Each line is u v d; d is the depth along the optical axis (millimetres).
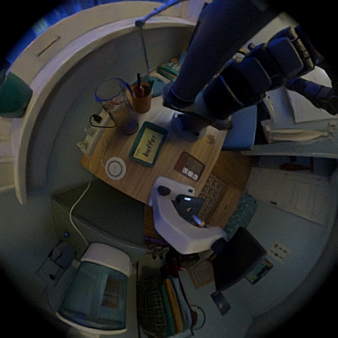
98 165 272
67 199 176
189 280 655
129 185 311
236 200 1097
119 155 289
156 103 294
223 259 75
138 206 505
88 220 188
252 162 1636
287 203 471
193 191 340
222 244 90
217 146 383
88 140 222
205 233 110
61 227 122
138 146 294
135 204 507
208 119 148
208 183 1272
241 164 1480
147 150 303
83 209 208
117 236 214
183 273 810
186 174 355
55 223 112
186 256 896
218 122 167
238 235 83
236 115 399
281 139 399
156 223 143
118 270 111
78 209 189
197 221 143
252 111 278
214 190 1327
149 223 1136
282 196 625
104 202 336
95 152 263
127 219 335
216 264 78
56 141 109
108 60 81
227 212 1135
